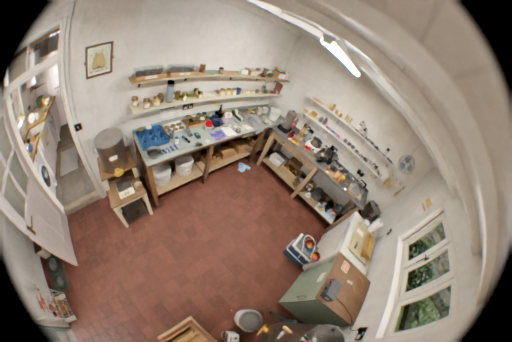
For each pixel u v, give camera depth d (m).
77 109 0.853
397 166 2.056
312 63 2.392
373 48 0.538
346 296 1.149
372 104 2.027
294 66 2.629
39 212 0.565
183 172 2.252
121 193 1.408
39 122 0.904
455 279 0.336
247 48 1.894
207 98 1.889
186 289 1.485
